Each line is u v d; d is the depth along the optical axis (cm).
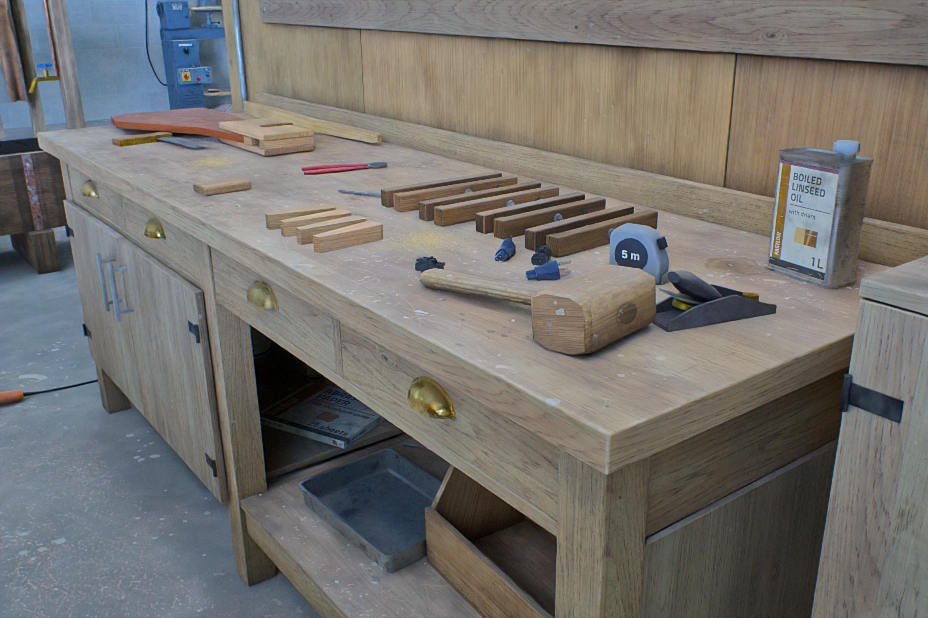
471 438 109.8
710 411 91.1
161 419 220.7
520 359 98.5
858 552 92.9
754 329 106.0
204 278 176.8
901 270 88.1
